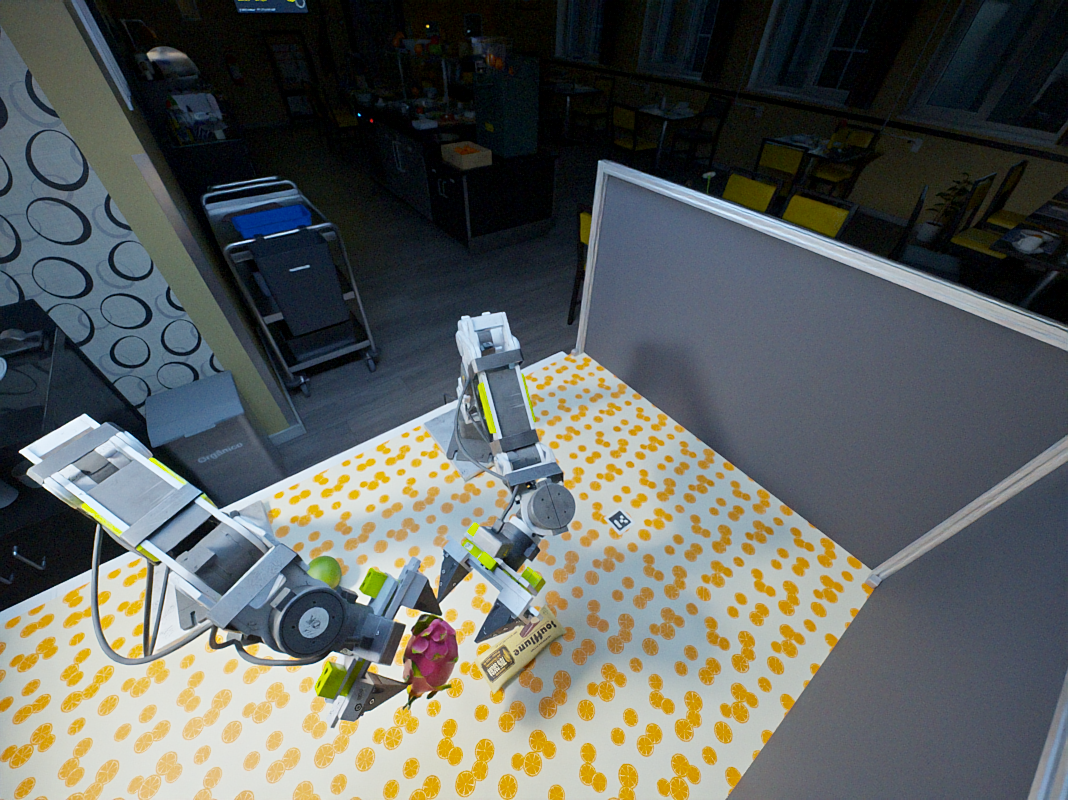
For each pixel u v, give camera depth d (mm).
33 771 585
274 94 7084
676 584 811
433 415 1123
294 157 5917
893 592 701
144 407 1691
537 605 777
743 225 759
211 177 3112
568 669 703
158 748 611
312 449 2153
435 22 7831
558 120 6297
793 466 887
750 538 885
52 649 698
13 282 1257
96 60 1144
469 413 906
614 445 1061
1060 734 217
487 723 647
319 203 4640
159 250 1429
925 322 604
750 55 5154
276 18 6551
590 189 5204
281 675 684
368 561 828
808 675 704
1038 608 351
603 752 625
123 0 5553
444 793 587
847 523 840
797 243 681
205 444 1589
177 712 643
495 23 8451
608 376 1253
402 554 840
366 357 2455
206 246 1936
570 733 641
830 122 4797
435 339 2863
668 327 1006
